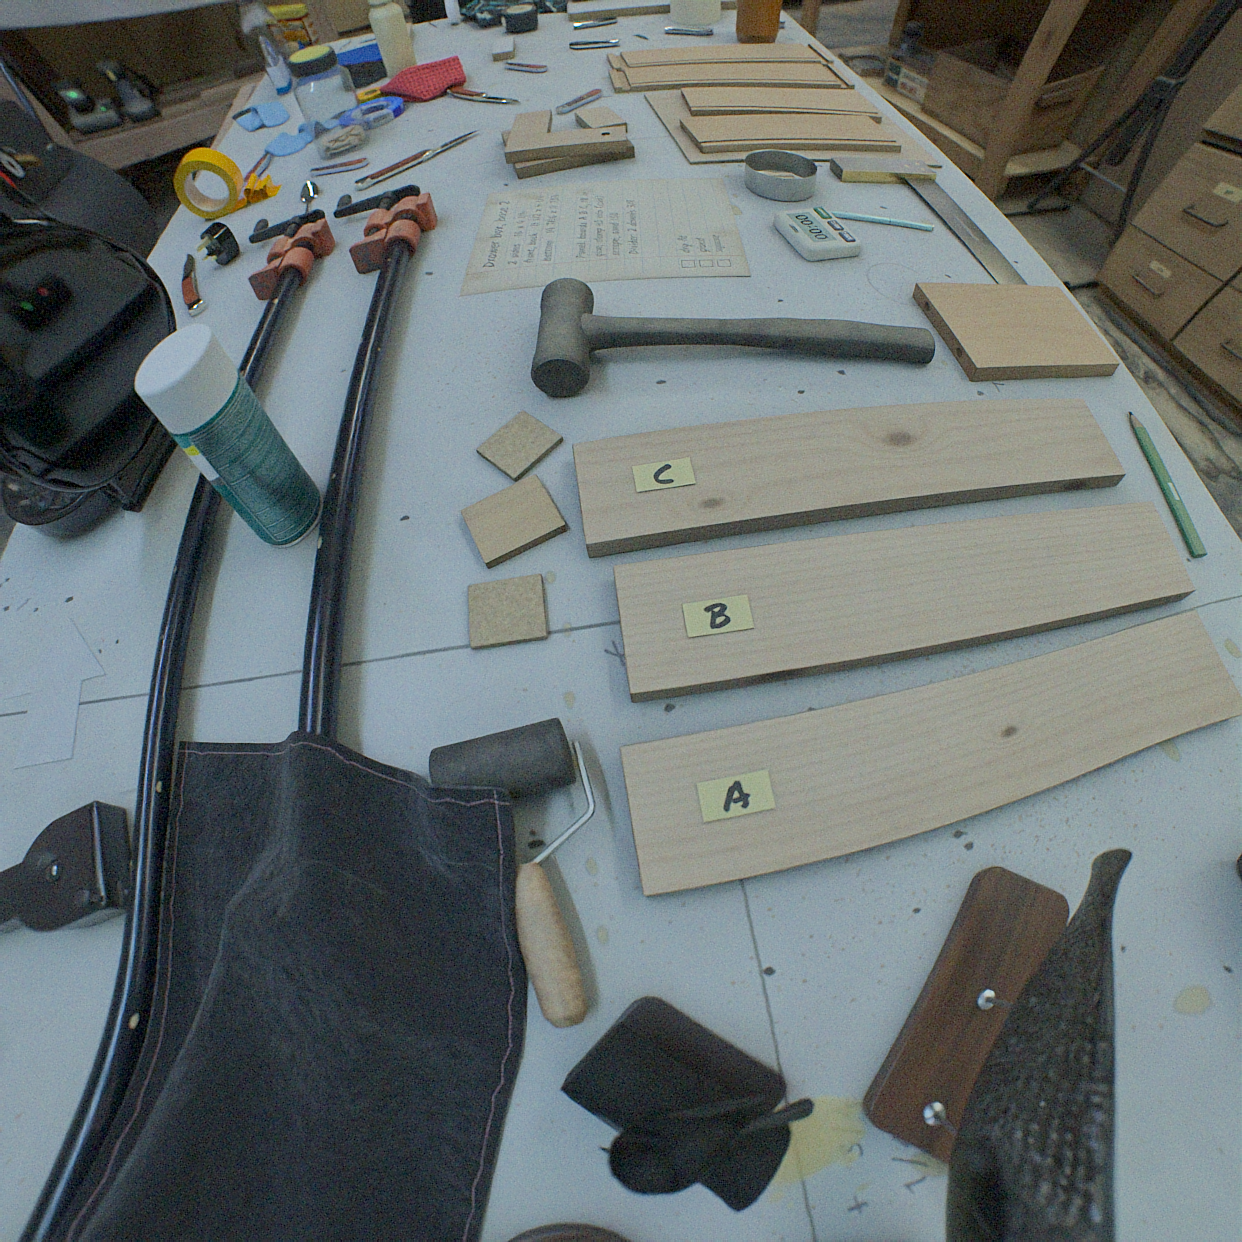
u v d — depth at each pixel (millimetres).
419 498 472
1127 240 1394
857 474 434
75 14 1724
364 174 749
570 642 415
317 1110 261
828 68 846
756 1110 247
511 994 321
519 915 323
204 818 370
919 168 644
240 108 1053
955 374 499
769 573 406
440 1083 295
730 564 410
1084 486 438
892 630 384
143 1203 216
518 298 567
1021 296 524
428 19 2037
